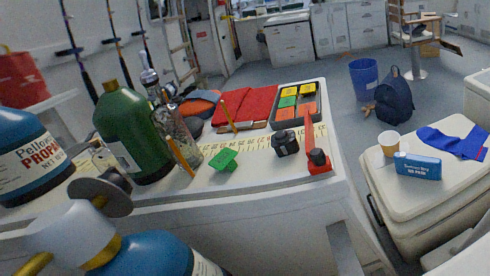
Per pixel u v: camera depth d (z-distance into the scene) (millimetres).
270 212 179
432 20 2049
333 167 269
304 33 2731
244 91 477
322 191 228
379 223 527
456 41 3773
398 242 422
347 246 204
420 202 493
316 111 427
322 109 477
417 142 775
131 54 482
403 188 547
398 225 438
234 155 223
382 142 720
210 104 349
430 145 753
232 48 2354
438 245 539
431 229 458
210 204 123
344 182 247
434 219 468
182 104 298
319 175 252
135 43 526
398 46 3581
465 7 3878
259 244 160
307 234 215
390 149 668
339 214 248
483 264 145
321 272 233
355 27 3166
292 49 2658
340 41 3064
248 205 159
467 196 544
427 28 2926
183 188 125
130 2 492
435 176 571
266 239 169
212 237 112
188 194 117
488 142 750
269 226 175
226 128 312
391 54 3179
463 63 2738
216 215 125
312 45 2825
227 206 139
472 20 3758
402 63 2808
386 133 739
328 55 3033
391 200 497
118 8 397
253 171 224
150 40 678
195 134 245
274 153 281
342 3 2987
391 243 596
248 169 224
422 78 2324
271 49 2475
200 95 341
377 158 678
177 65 988
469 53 3114
